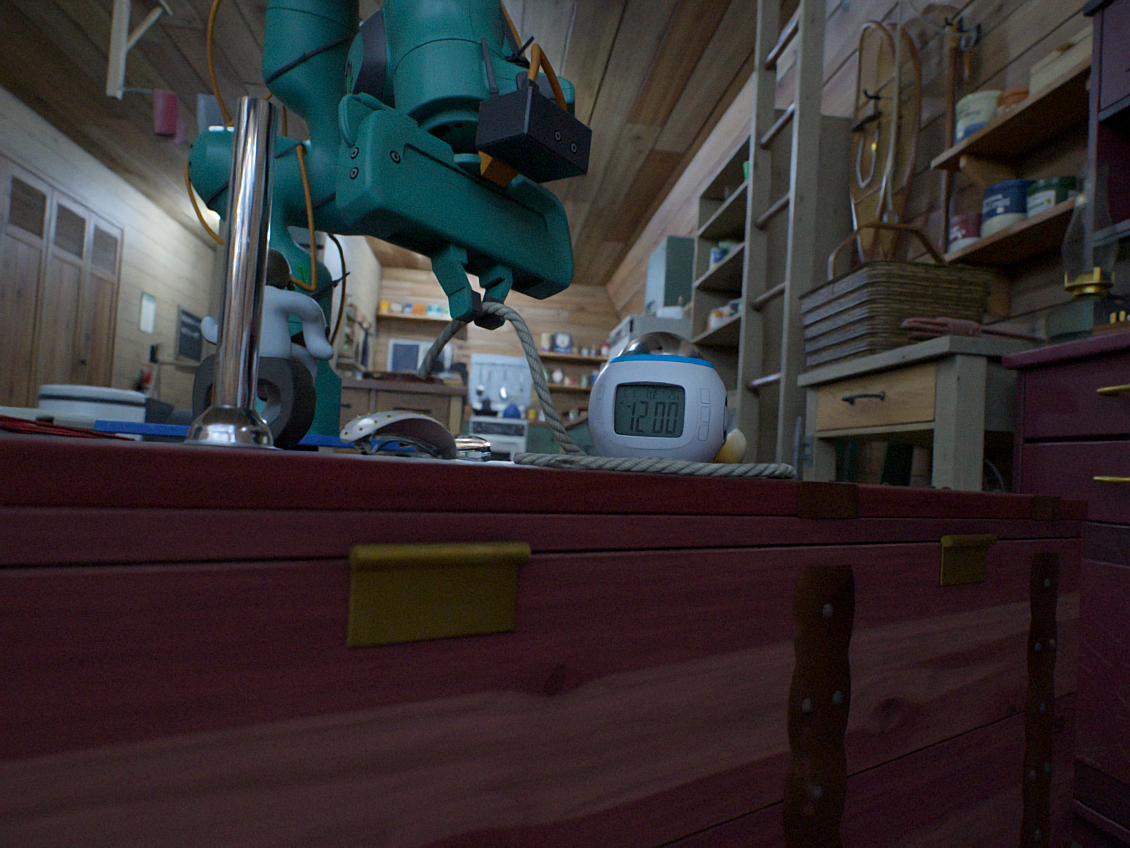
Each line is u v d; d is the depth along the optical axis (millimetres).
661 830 342
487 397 6981
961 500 525
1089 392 1097
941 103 2231
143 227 5517
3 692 194
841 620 429
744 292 2505
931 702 498
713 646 364
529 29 3078
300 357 505
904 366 1510
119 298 5235
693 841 356
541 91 519
